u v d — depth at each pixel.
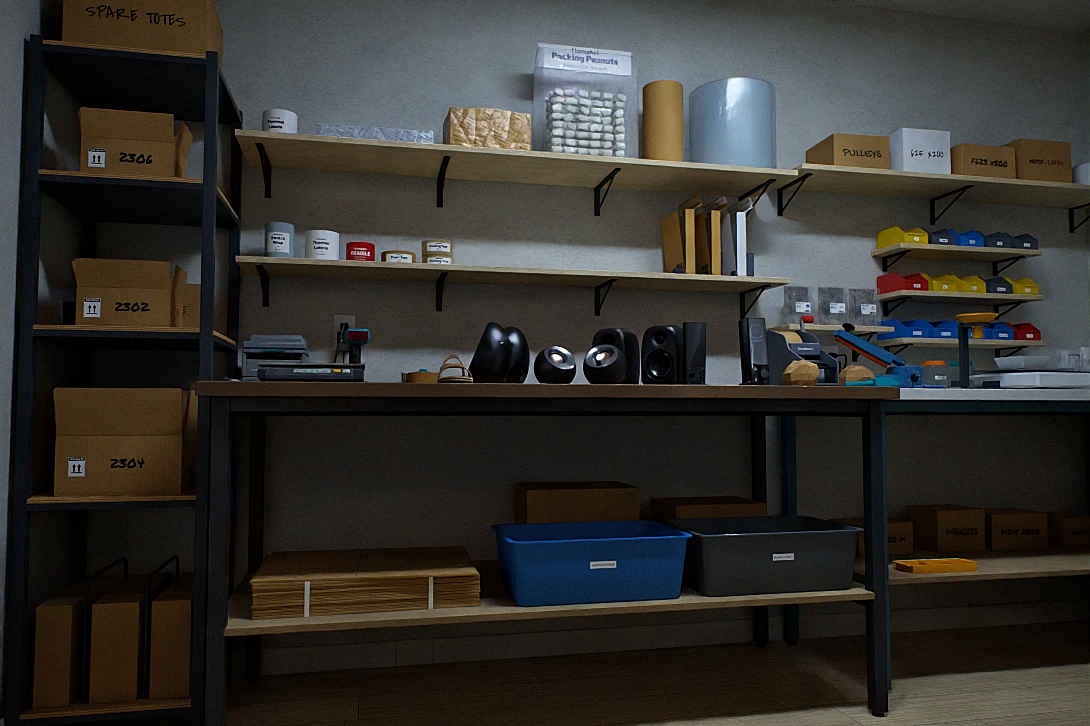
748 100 2.673
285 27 2.642
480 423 2.716
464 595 2.027
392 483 2.642
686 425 2.879
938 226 3.153
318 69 2.658
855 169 2.787
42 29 2.156
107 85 2.264
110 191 2.129
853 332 2.933
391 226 2.684
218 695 1.815
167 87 2.278
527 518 2.417
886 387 2.186
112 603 2.049
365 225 2.666
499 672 2.547
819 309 2.925
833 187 2.980
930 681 2.468
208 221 2.108
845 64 3.098
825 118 3.067
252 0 2.623
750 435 2.931
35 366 2.025
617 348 2.177
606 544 2.059
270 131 2.418
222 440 1.844
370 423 2.636
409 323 2.681
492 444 2.721
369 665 2.585
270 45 2.628
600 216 2.848
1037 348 3.225
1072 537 2.915
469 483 2.697
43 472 2.199
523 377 2.416
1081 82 3.338
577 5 2.870
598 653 2.746
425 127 2.727
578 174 2.683
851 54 3.107
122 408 2.071
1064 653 2.754
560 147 2.615
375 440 2.637
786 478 2.875
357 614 1.951
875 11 3.140
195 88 2.284
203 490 2.072
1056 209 3.280
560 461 2.770
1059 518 2.925
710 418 2.900
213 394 1.807
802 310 2.873
